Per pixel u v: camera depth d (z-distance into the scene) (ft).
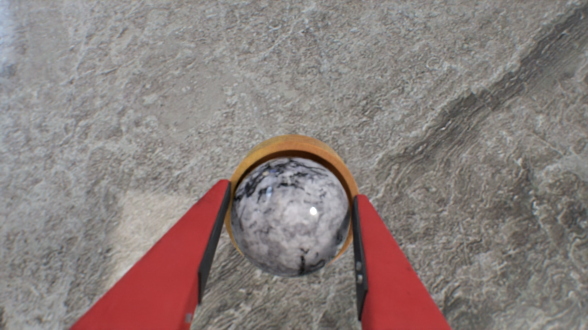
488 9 1.567
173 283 0.524
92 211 1.226
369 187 1.295
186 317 0.505
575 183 1.335
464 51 1.494
